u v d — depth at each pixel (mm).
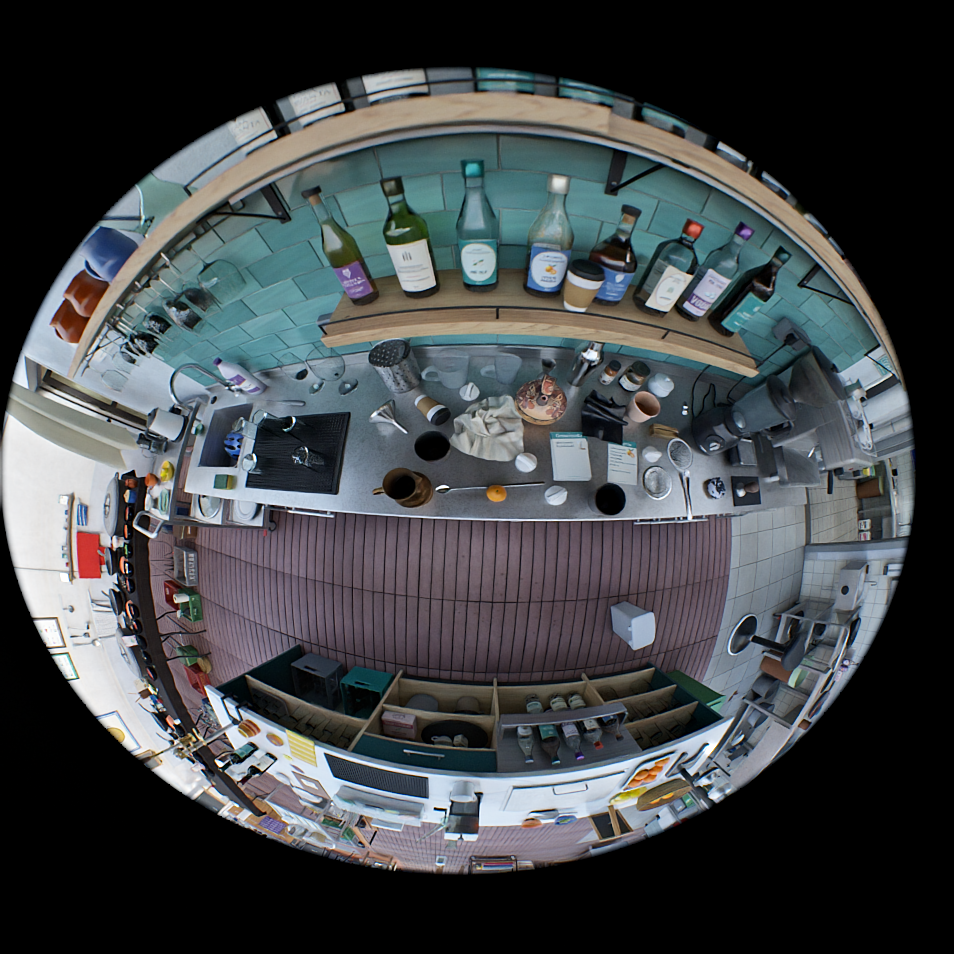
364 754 501
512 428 715
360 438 771
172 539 1751
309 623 1466
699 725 419
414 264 337
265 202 187
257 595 1542
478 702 1126
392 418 730
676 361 661
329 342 444
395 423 740
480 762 509
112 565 806
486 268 355
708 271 233
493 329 416
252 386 813
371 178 200
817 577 784
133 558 939
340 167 159
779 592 1048
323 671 1199
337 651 1399
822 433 301
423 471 727
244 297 444
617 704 696
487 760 521
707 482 630
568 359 771
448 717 872
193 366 621
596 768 355
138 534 1027
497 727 746
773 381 320
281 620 1480
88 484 1021
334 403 815
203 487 804
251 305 482
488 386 775
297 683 1147
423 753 541
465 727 831
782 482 507
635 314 384
